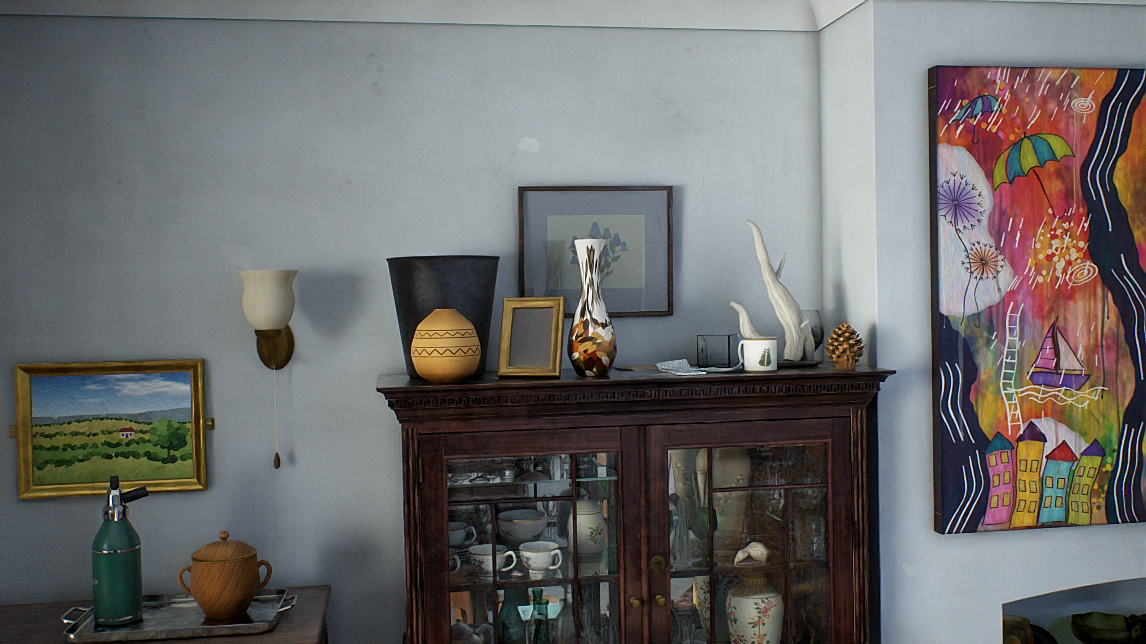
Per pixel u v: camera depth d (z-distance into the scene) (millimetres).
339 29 2496
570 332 2308
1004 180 2409
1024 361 2425
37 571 2410
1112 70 2447
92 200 2414
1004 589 2470
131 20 2421
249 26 2463
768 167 2672
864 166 2448
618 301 2609
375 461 2528
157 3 2414
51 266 2403
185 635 2101
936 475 2418
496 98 2558
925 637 2440
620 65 2606
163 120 2436
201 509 2465
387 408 2530
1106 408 2461
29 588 2408
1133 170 2461
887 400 2415
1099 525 2507
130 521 2440
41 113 2393
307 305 2495
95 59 2410
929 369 2430
